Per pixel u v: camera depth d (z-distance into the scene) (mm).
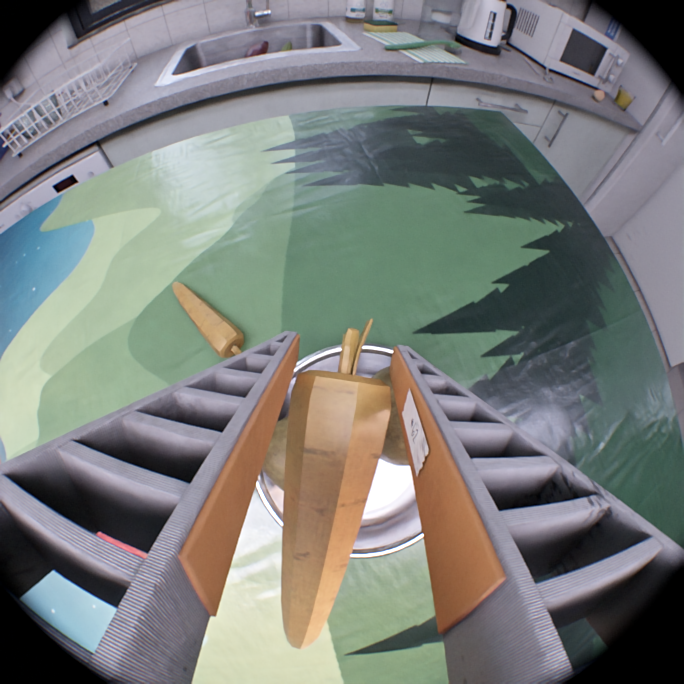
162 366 294
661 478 233
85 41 487
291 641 77
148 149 615
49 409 268
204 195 385
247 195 383
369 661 182
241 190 387
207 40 654
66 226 378
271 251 347
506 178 414
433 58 542
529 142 469
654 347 308
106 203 391
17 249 367
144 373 291
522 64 639
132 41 595
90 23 465
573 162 942
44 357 292
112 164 605
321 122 453
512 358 302
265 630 196
